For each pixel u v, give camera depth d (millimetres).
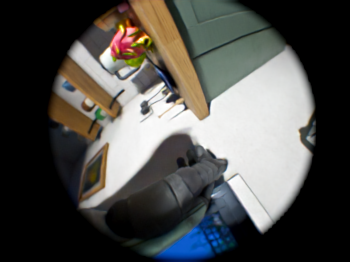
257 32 186
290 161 121
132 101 709
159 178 243
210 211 264
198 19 136
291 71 217
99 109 527
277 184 116
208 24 144
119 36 115
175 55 138
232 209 232
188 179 62
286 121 163
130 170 305
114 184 299
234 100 279
